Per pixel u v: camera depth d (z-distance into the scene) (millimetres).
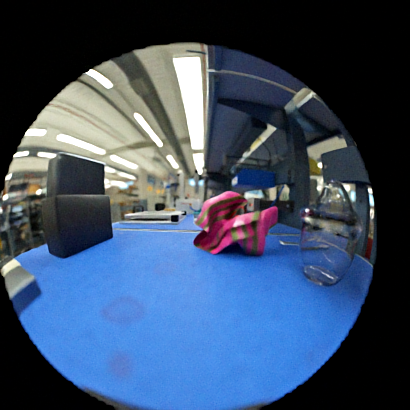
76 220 168
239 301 92
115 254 180
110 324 65
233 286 112
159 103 2039
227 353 50
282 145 789
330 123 228
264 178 517
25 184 799
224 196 216
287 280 111
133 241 248
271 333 58
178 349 55
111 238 265
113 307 81
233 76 228
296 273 121
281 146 811
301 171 391
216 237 204
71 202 155
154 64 1289
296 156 379
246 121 531
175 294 102
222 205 211
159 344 57
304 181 409
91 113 2732
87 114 2620
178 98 2855
